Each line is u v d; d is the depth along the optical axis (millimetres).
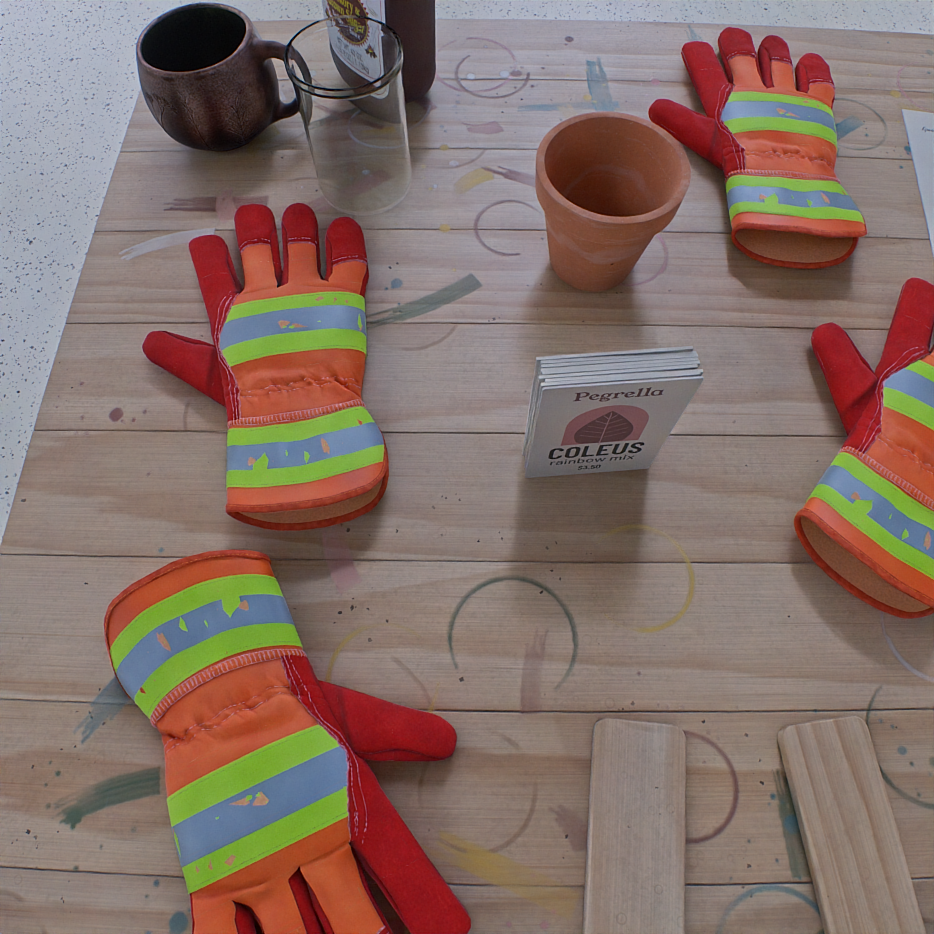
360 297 483
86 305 503
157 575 381
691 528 432
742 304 502
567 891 352
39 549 427
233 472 417
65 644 403
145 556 426
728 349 486
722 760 377
